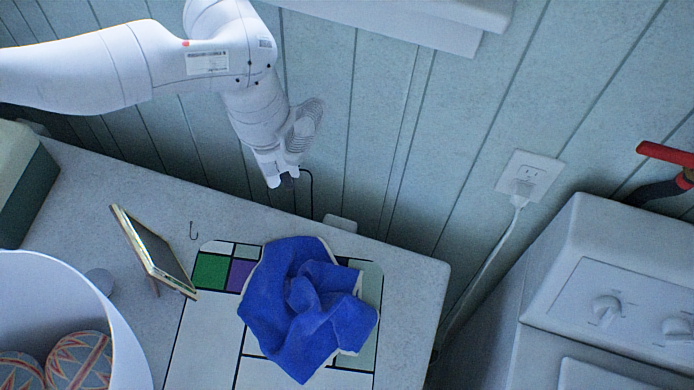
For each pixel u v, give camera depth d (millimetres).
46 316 763
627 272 741
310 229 974
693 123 657
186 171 1200
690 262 732
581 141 742
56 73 490
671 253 736
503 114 744
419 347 891
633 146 720
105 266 931
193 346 878
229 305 909
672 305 754
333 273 914
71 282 679
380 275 940
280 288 898
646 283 744
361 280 930
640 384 811
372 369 872
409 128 832
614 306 760
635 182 778
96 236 954
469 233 1044
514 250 1046
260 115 670
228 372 863
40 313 754
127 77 514
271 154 740
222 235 963
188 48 529
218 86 570
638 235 745
